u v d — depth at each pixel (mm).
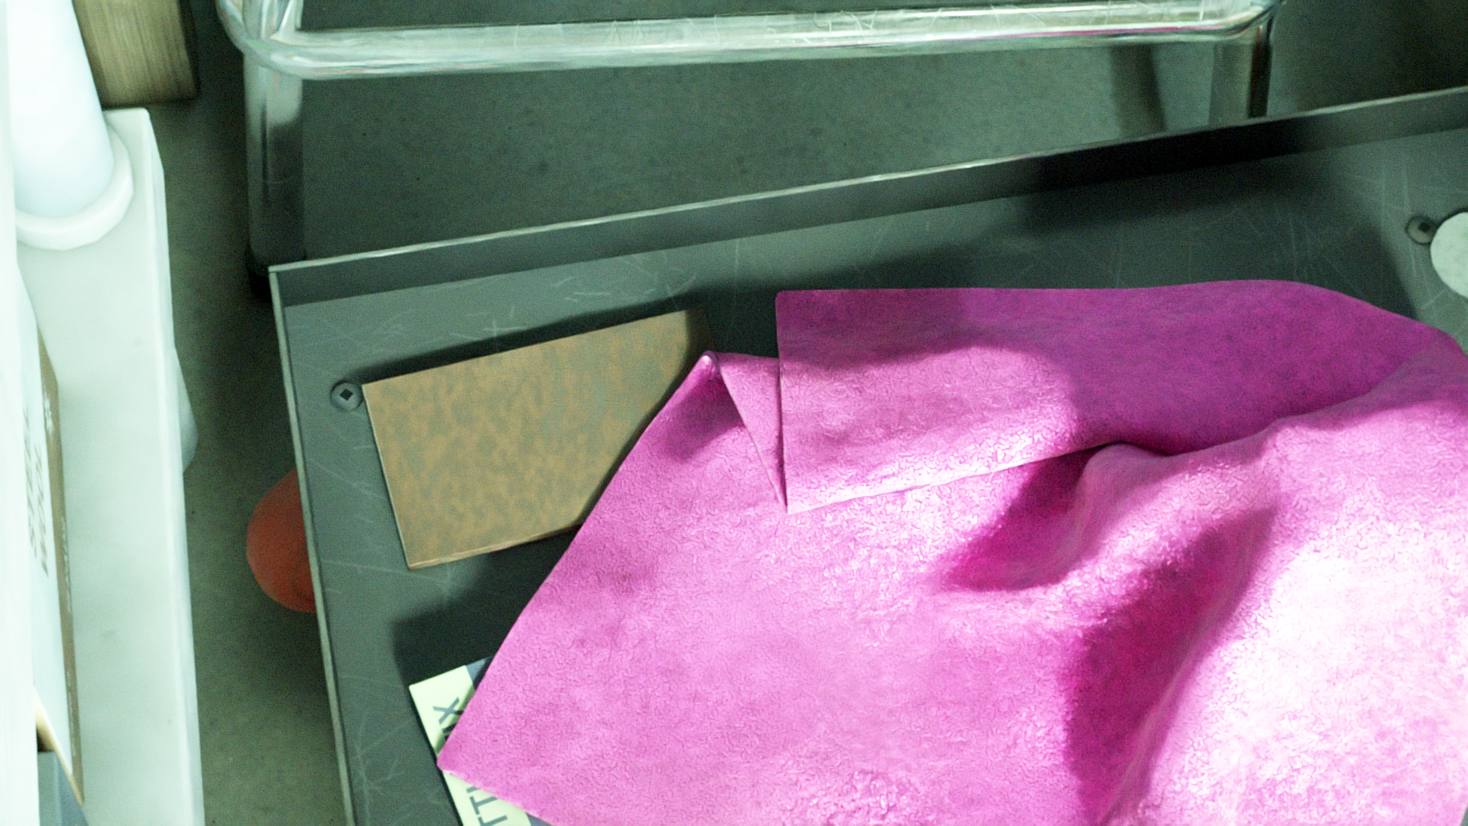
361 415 1216
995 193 1260
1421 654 1082
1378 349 1213
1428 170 1273
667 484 1187
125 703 1098
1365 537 1058
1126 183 1268
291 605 1296
